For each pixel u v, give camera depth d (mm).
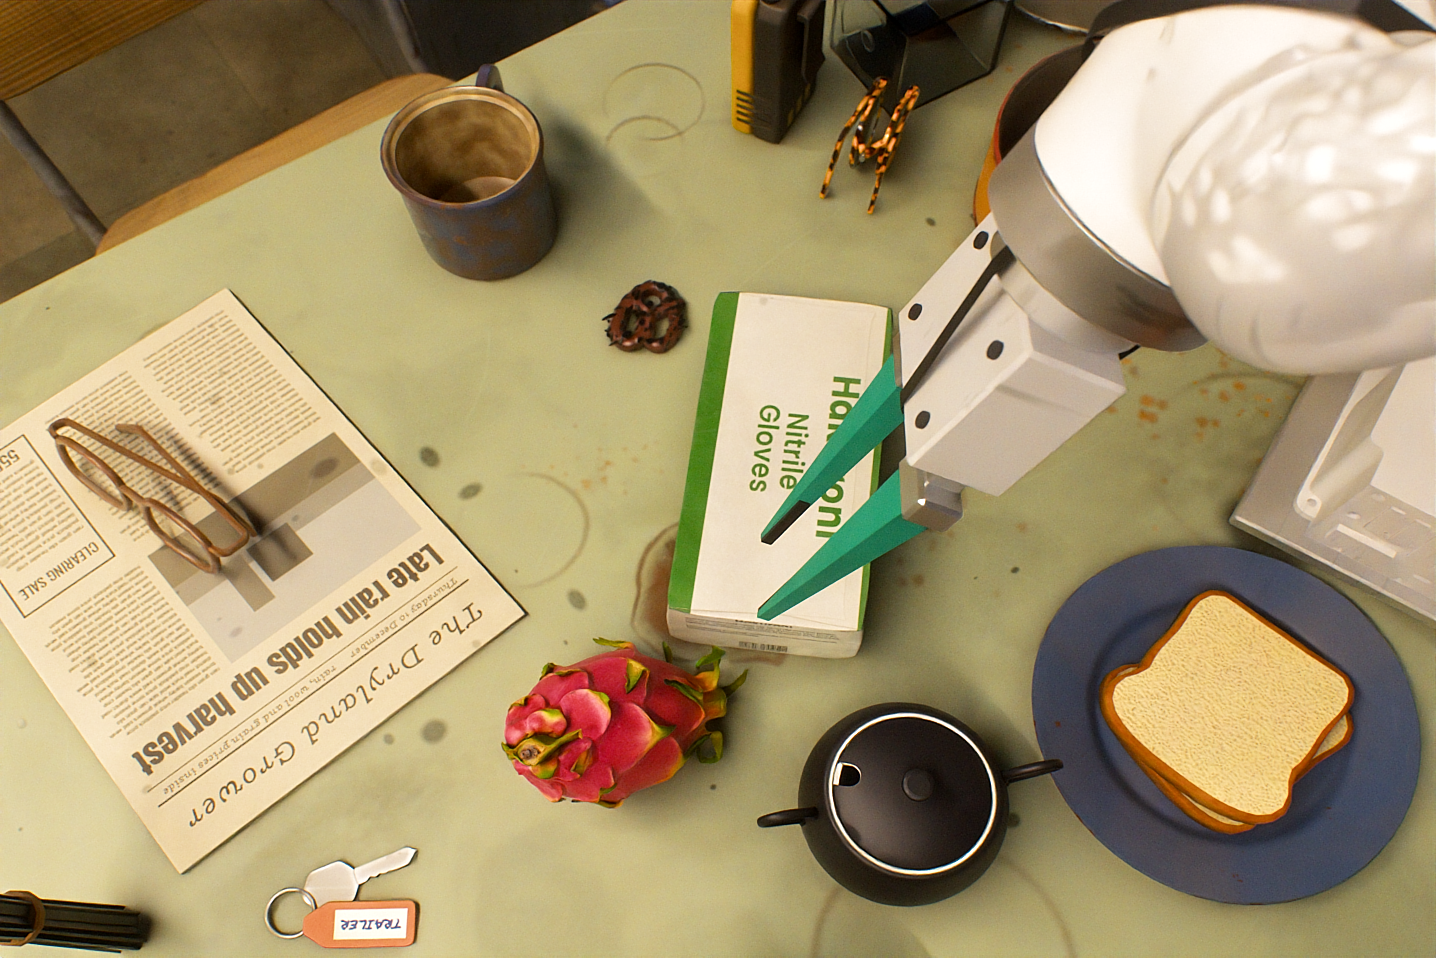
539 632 645
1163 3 280
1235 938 579
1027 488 676
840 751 552
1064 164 302
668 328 716
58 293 738
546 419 698
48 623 647
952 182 764
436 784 614
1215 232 250
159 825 603
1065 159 301
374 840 603
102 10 943
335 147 781
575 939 583
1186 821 597
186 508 674
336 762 619
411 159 707
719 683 633
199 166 1690
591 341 720
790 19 682
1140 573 637
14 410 705
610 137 782
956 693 629
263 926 587
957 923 583
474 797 611
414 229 754
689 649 640
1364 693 613
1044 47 807
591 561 662
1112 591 634
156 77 1759
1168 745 586
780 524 479
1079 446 687
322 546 663
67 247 1638
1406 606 636
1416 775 589
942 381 362
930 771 541
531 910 588
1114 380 333
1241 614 611
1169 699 595
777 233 750
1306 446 672
